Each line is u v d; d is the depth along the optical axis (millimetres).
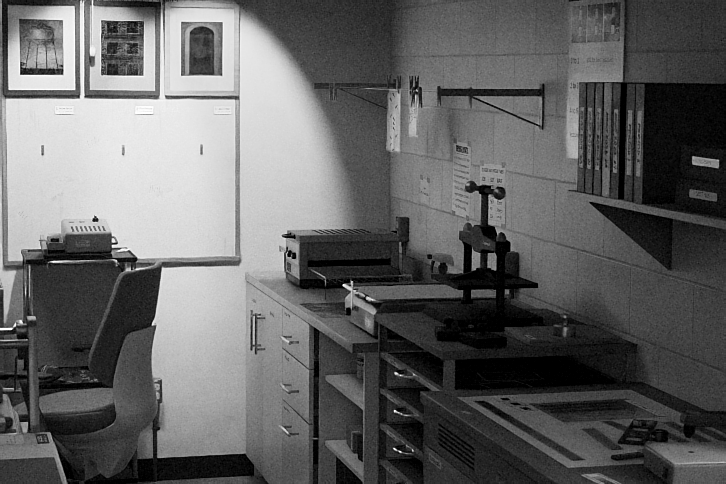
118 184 6889
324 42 7060
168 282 6998
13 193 6785
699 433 3975
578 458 3709
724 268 4146
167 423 7060
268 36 6997
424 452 4468
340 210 7154
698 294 4291
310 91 7067
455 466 4200
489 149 5892
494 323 4894
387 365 5282
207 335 7064
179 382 7054
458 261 6268
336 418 5923
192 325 7043
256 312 6845
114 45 6811
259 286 6749
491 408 4250
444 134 6411
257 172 7045
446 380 4535
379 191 7189
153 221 6942
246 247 7067
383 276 6269
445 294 5494
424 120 6670
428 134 6619
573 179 5119
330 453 5931
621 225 4404
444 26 6385
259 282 6747
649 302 4588
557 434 3952
